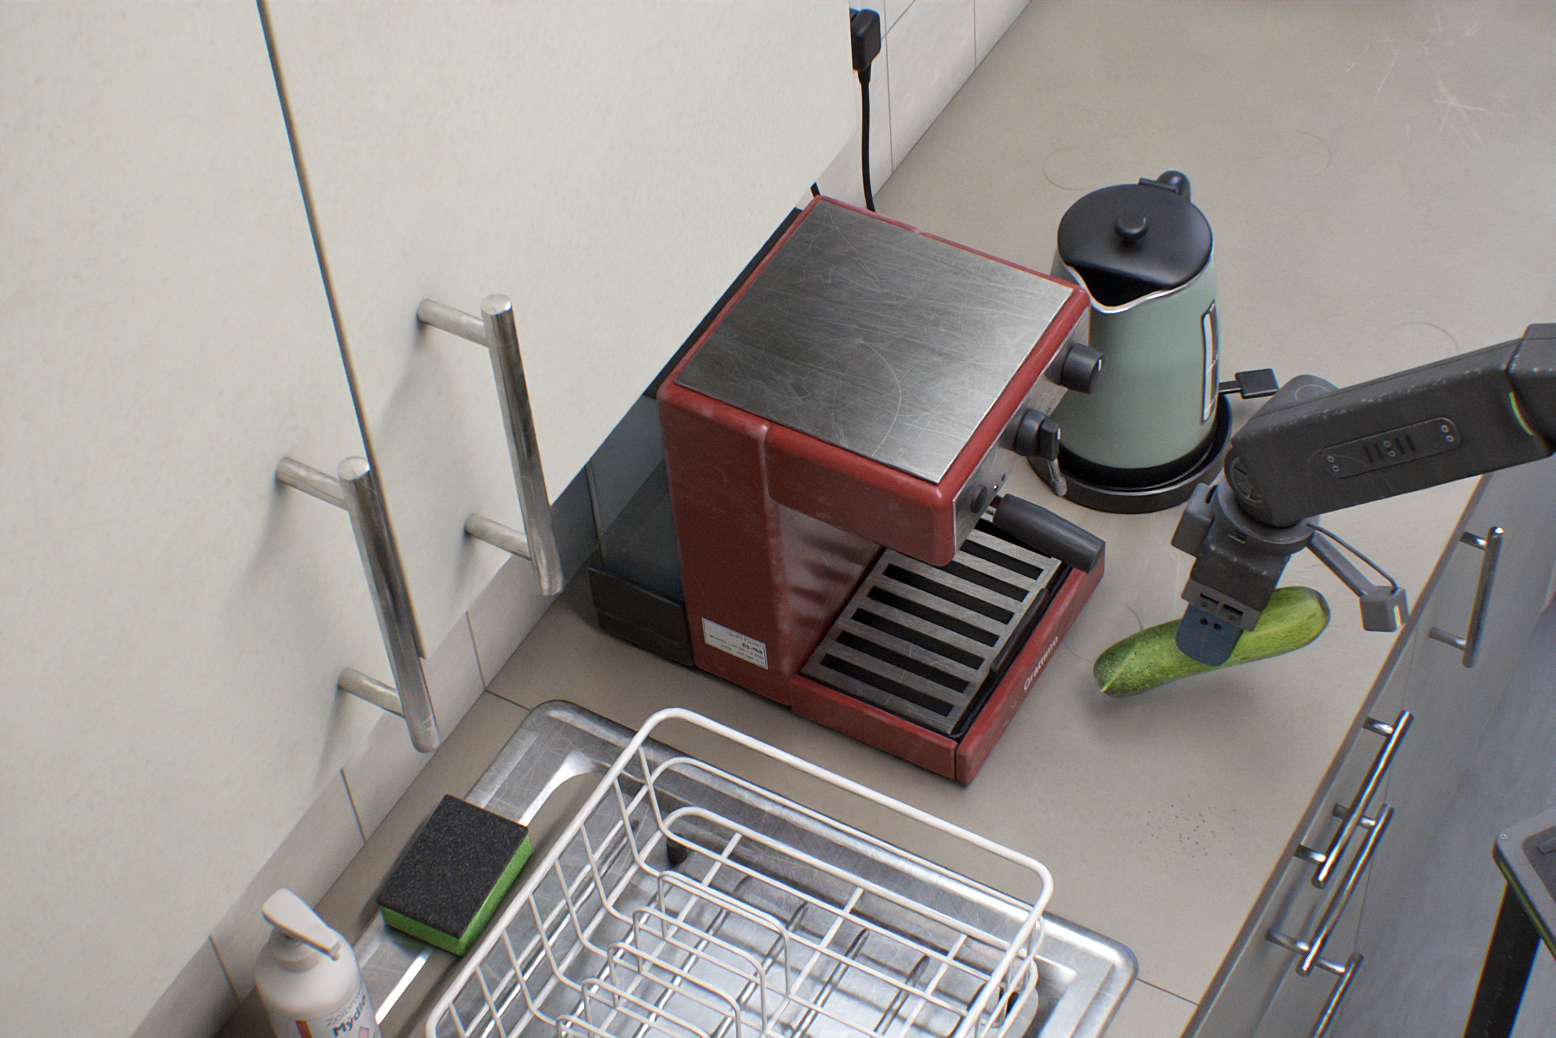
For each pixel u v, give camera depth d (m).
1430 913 2.822
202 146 0.903
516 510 1.202
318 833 1.804
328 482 1.008
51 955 0.989
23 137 0.817
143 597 0.966
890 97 2.215
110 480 0.924
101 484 0.920
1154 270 1.888
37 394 0.870
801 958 1.796
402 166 1.019
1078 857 1.830
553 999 1.785
